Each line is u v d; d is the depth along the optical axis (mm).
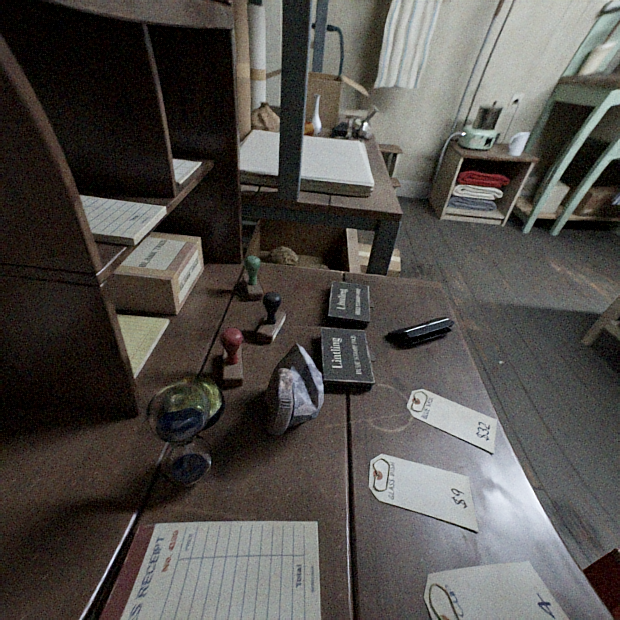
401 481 410
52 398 431
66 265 320
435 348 596
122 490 379
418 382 532
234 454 418
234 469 404
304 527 356
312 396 417
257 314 623
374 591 333
